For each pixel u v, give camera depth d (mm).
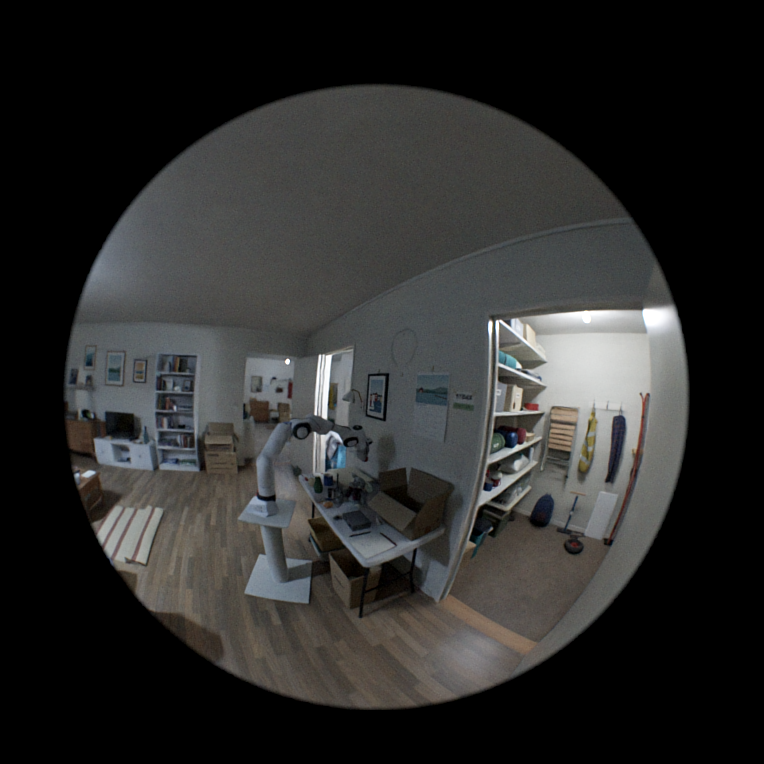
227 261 1214
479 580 1302
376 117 293
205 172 375
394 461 1705
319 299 2147
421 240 1077
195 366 2850
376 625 916
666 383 228
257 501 1164
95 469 1221
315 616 937
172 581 713
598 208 336
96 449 1381
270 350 3642
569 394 2005
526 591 1017
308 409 3344
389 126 335
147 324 2202
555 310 772
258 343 3502
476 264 1103
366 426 2079
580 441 1833
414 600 1162
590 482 1626
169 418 2507
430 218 866
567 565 1123
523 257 839
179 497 1852
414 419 1534
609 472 1371
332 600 1122
